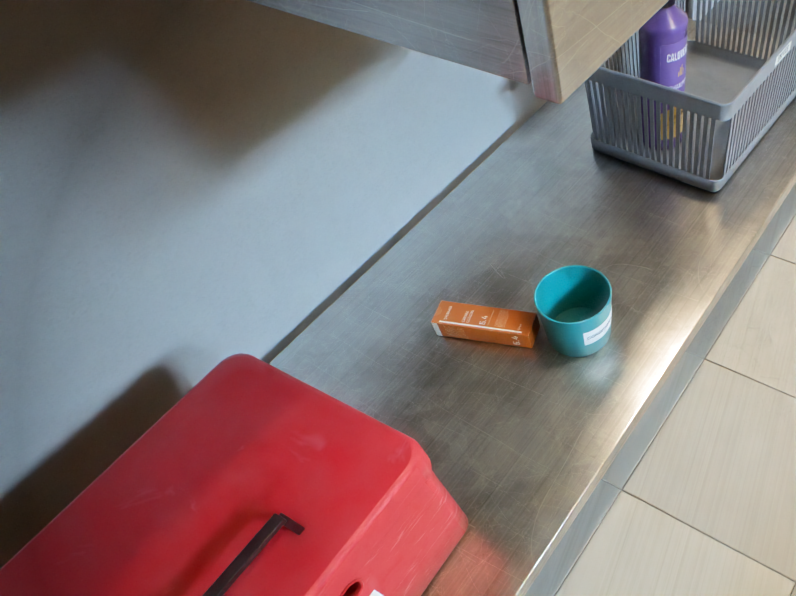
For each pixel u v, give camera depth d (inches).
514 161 44.00
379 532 22.04
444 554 27.87
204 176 29.63
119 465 23.08
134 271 28.71
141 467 22.98
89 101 24.60
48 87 23.35
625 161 43.10
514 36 12.43
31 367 26.75
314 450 22.92
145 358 30.87
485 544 28.75
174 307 31.05
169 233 29.35
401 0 13.30
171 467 22.90
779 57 38.23
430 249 39.65
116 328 29.08
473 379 33.90
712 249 38.12
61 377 27.93
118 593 20.41
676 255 38.03
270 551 20.88
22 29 22.08
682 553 35.95
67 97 23.96
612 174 42.57
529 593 35.24
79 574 20.85
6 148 23.05
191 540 21.27
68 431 29.17
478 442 31.73
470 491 30.26
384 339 35.83
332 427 23.41
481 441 31.75
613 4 13.16
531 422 32.18
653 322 35.29
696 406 41.28
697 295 36.18
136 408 31.55
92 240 26.72
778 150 42.88
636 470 39.01
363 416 23.62
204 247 31.09
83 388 28.94
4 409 26.54
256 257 33.81
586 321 31.34
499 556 28.40
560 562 36.11
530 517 29.34
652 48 37.31
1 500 27.93
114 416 30.75
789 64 40.92
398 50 36.13
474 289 37.53
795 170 41.63
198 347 33.09
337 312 37.20
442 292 37.56
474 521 29.40
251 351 36.08
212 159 29.62
